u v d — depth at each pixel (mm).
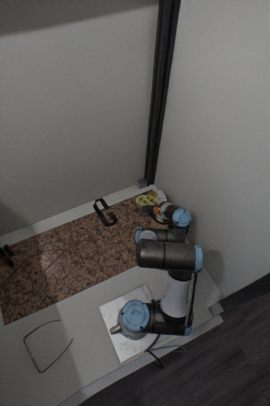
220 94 590
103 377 847
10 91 631
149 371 1518
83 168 994
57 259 1061
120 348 881
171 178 1035
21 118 707
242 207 671
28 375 848
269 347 1587
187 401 1448
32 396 823
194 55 623
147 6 609
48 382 838
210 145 703
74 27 576
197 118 714
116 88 765
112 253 1074
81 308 961
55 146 844
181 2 596
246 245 715
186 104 740
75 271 1035
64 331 919
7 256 1061
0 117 676
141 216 1167
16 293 987
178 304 724
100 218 1157
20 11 515
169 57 708
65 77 667
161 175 1126
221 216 785
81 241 1100
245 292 736
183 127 803
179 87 741
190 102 717
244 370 1524
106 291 994
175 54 696
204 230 929
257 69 469
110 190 1208
